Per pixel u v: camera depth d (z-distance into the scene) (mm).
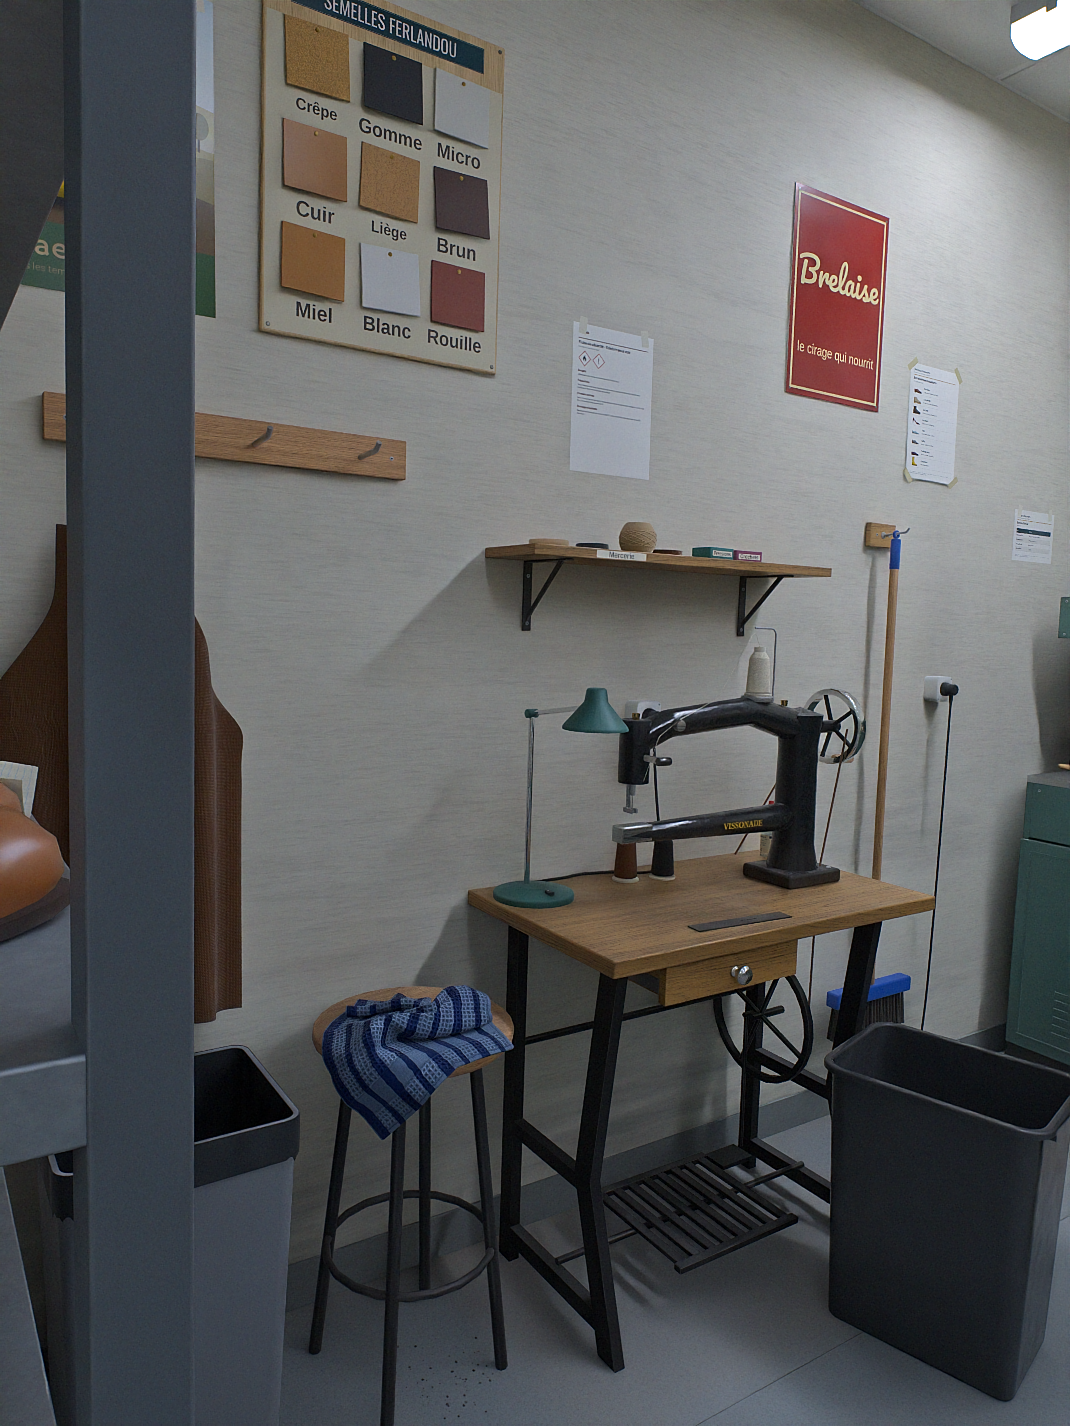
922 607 2699
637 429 2112
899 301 2537
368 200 1723
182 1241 297
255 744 1719
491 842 2003
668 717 1887
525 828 1946
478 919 2002
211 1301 1414
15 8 324
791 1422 1619
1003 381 2811
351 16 1685
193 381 278
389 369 1793
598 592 2094
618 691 2147
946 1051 1952
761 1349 1782
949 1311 1718
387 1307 1564
